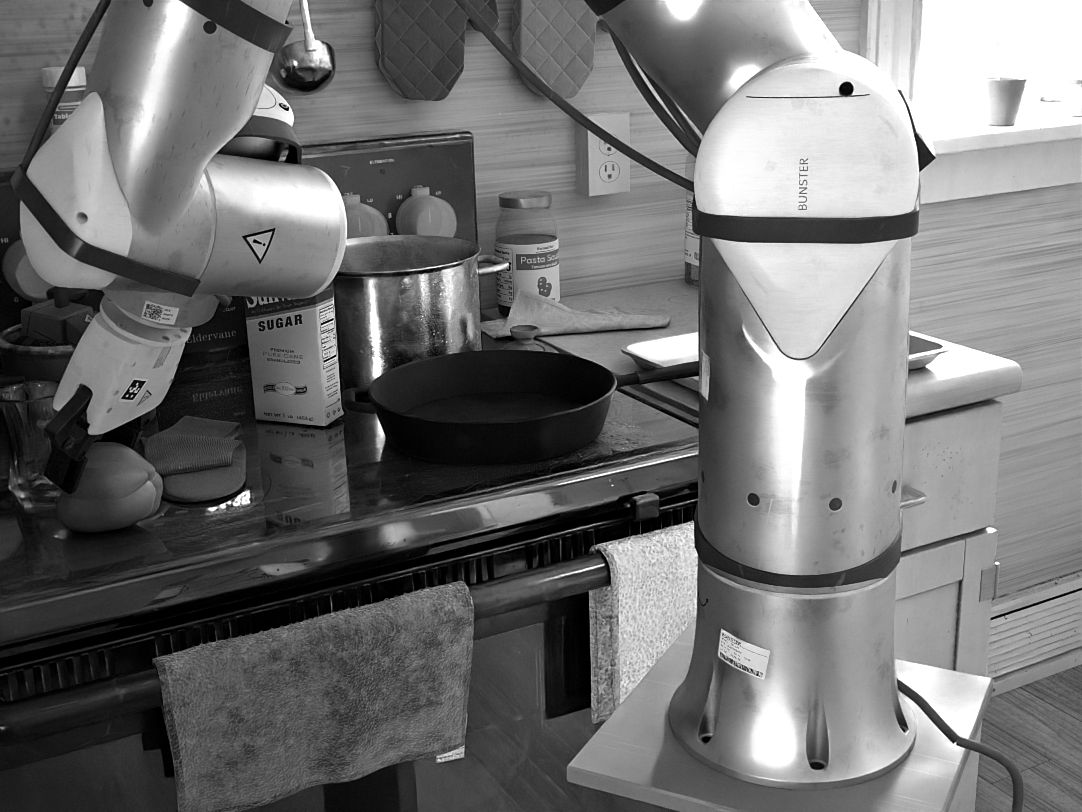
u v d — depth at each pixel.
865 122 0.690
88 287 0.882
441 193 1.772
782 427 0.763
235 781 1.099
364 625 1.130
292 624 1.121
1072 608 2.708
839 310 0.731
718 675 0.839
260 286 0.957
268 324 1.418
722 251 0.734
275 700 1.102
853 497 0.775
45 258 0.869
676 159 2.027
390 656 1.145
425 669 1.160
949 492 1.601
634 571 1.246
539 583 1.207
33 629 1.051
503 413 1.445
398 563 1.222
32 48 1.562
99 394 1.082
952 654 1.689
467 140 1.770
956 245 2.352
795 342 0.743
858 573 0.791
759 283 0.731
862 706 0.820
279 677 1.099
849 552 0.786
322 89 1.694
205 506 1.229
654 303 1.928
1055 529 2.686
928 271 2.336
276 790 1.123
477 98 1.846
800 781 0.810
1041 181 2.386
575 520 1.306
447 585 1.182
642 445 1.353
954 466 1.594
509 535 1.247
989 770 2.380
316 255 0.965
